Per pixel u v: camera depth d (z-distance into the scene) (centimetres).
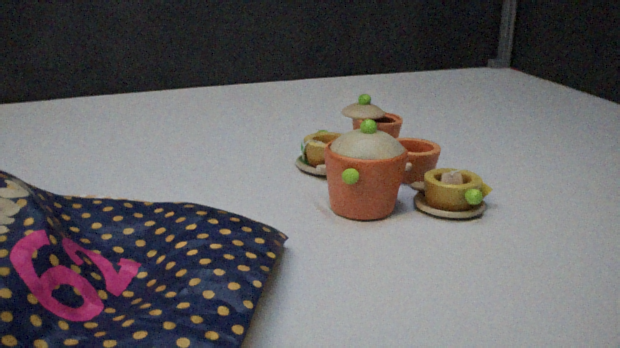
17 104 100.0
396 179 63.0
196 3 106.6
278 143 85.3
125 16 103.1
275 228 57.5
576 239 61.4
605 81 111.5
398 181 63.5
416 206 67.9
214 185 71.9
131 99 103.5
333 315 49.2
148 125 91.2
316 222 64.0
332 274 54.8
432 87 114.7
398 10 120.5
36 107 98.6
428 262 57.0
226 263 48.4
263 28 111.9
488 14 128.2
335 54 119.5
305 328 47.5
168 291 46.0
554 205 68.8
